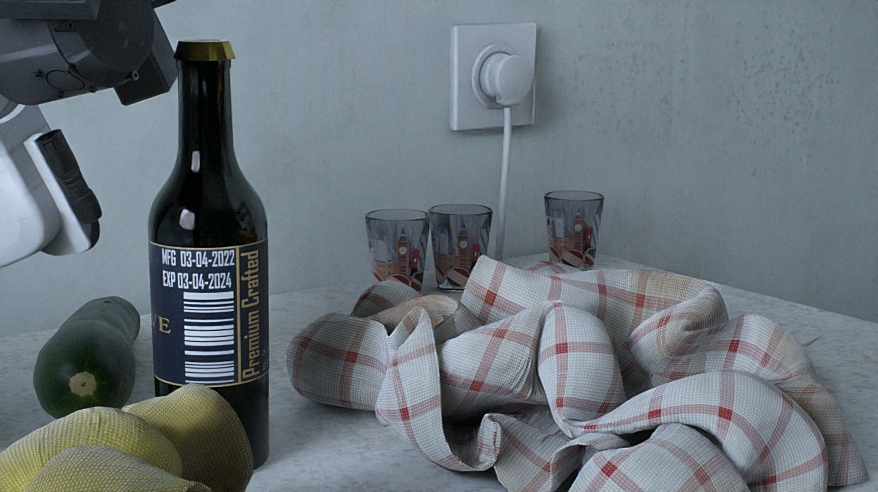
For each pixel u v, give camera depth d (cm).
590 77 112.5
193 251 57.8
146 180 89.4
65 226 59.1
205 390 49.0
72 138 85.7
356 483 60.0
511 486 58.0
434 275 101.7
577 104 112.1
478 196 107.2
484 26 103.5
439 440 58.7
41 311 86.4
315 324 70.1
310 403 71.1
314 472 61.2
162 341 59.5
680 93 119.5
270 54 93.5
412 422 60.3
